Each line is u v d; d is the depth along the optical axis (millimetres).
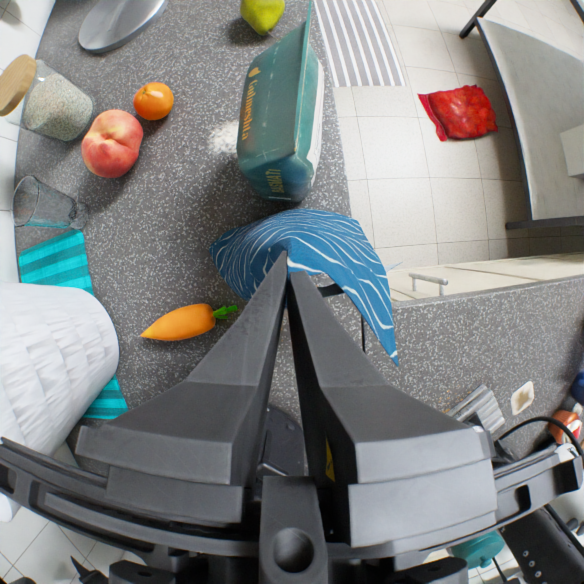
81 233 356
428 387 384
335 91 1157
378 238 1250
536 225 988
